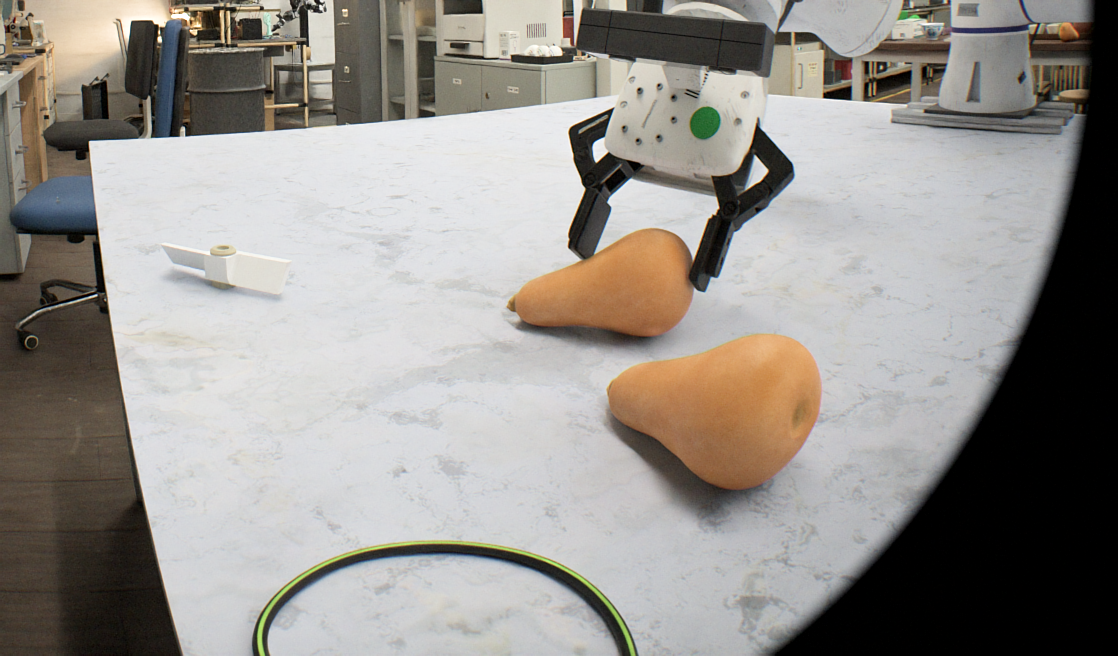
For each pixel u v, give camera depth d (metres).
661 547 0.184
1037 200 0.355
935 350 0.237
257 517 0.243
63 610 0.810
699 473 0.206
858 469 0.179
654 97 0.420
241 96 4.302
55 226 1.827
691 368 0.241
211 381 0.372
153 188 0.863
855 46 0.459
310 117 6.762
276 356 0.405
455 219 0.685
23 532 1.015
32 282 2.431
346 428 0.317
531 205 0.710
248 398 0.352
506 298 0.472
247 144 1.167
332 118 6.645
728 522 0.184
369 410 0.334
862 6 0.436
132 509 1.139
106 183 0.888
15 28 5.992
